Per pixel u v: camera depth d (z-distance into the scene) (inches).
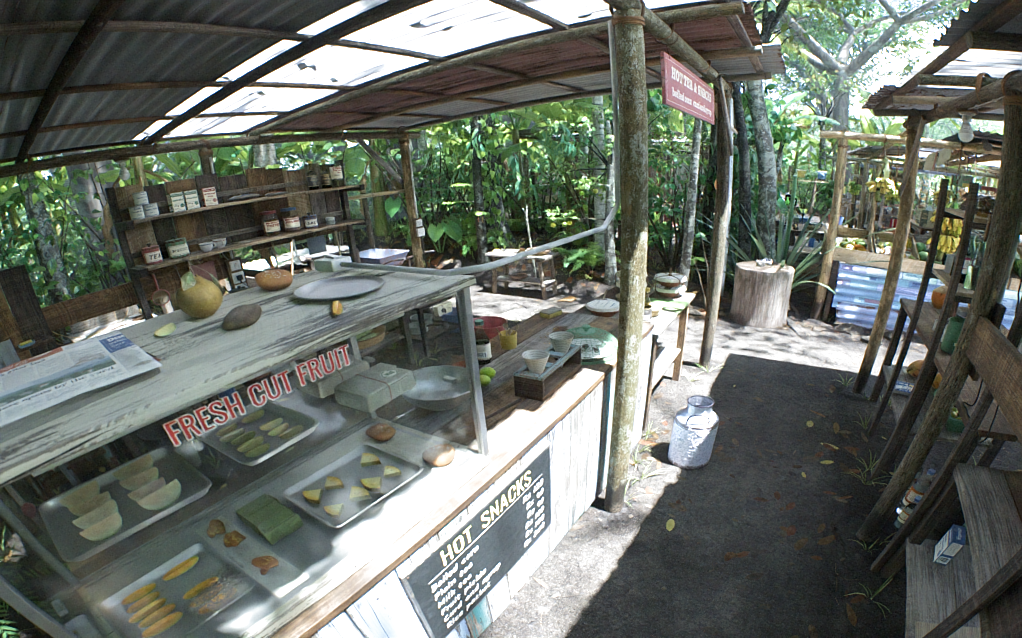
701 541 68.51
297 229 112.78
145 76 50.81
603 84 109.40
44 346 74.10
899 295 141.50
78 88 44.16
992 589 23.58
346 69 71.33
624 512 77.02
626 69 45.36
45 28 25.76
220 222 100.77
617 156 52.06
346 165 250.43
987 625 23.30
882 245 149.97
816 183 483.75
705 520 73.20
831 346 138.78
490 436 51.58
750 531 69.16
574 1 49.51
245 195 97.72
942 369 58.60
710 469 86.74
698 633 51.25
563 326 83.98
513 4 47.88
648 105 211.81
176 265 91.36
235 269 108.83
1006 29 24.06
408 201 157.50
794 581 57.30
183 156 316.80
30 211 133.85
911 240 146.30
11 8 21.26
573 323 85.22
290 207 111.34
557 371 65.41
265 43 50.34
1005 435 41.08
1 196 133.26
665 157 473.75
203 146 94.28
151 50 42.45
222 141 97.73
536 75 94.39
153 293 88.66
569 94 114.29
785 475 82.06
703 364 129.21
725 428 100.22
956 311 76.30
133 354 22.31
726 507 75.70
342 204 129.45
